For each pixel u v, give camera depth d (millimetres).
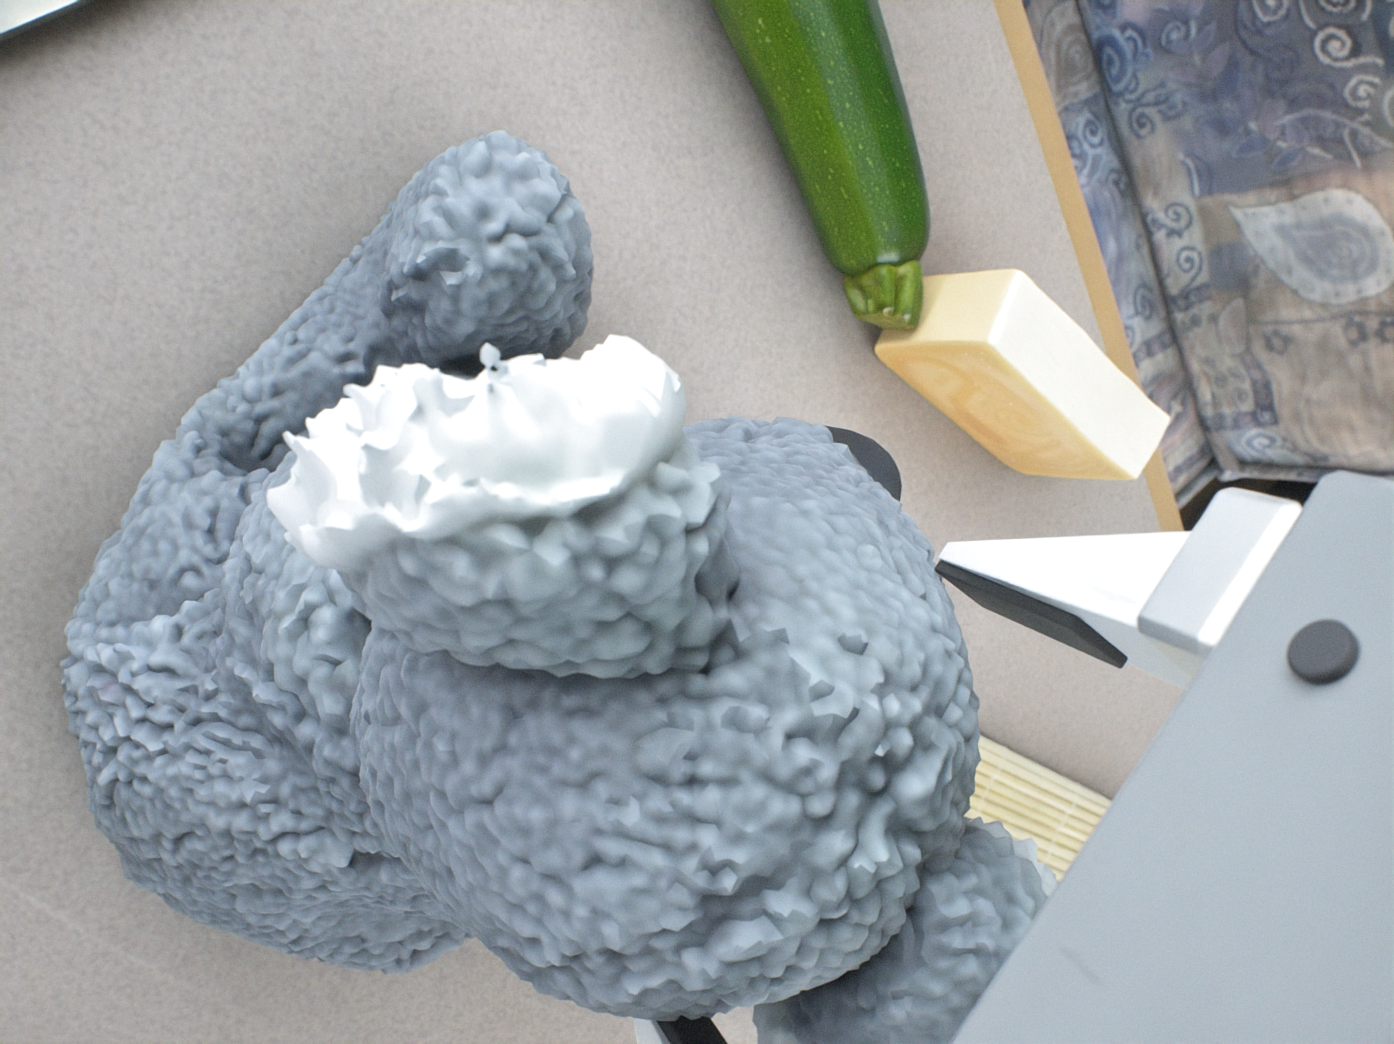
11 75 228
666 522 116
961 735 153
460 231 226
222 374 261
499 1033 333
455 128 282
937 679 147
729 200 330
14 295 235
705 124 322
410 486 109
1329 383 797
